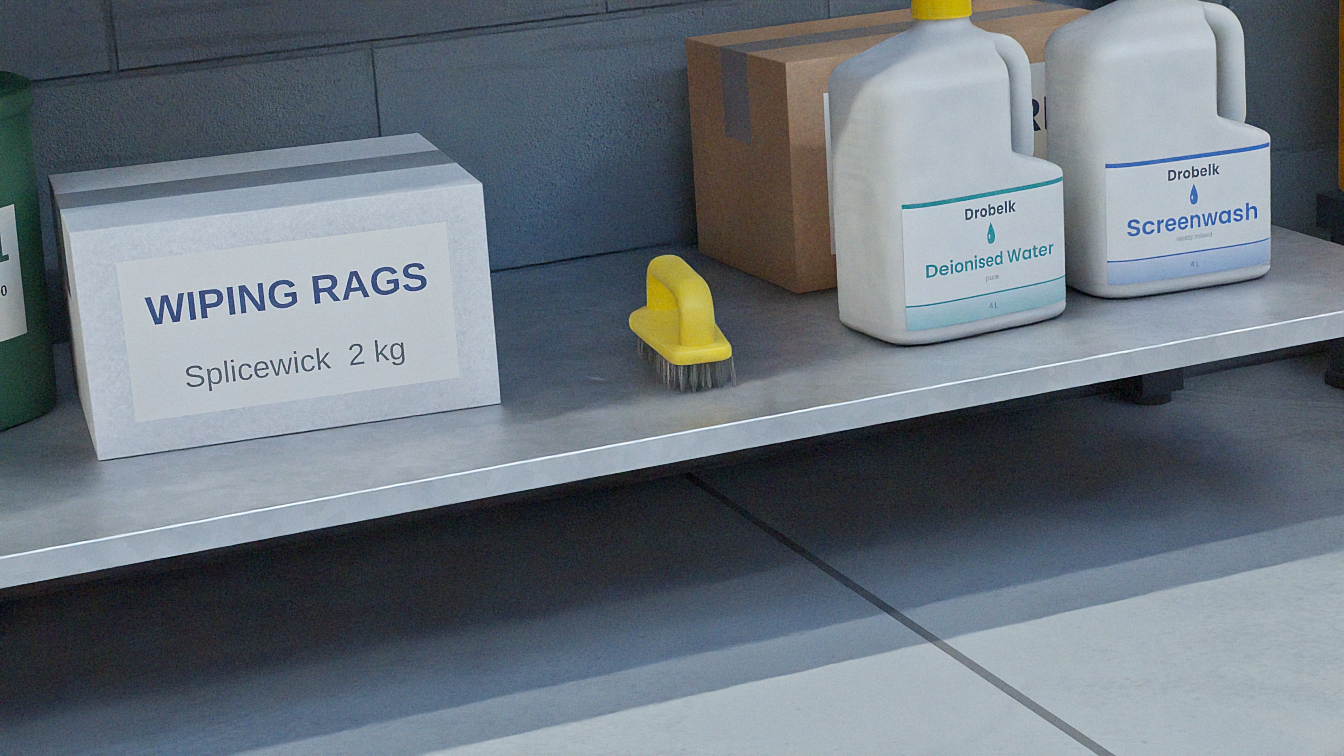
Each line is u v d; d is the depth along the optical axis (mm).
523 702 2002
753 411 1903
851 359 2022
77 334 1929
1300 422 2560
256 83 2280
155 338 1876
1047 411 2650
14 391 1981
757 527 2362
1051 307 2090
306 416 1923
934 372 1972
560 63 2385
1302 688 1933
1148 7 2116
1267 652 2003
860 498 2422
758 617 2144
